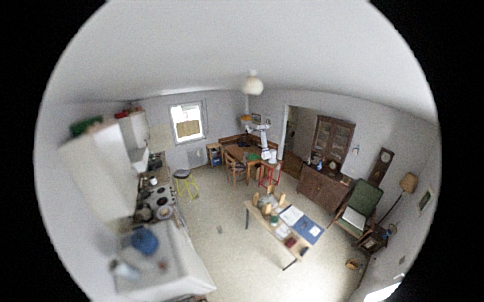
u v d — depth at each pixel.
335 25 0.153
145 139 1.917
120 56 0.254
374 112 1.205
